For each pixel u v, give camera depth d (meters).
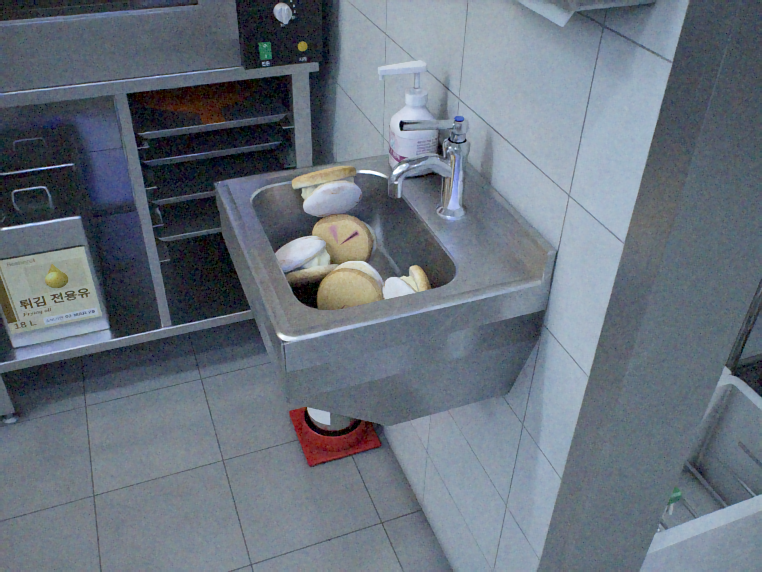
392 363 0.934
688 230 0.729
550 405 1.024
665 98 0.691
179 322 1.900
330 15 1.595
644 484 1.010
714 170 0.692
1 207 1.687
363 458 1.816
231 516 1.673
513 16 0.911
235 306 1.958
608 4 0.656
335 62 1.630
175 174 1.894
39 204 1.702
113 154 2.237
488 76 1.000
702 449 1.731
